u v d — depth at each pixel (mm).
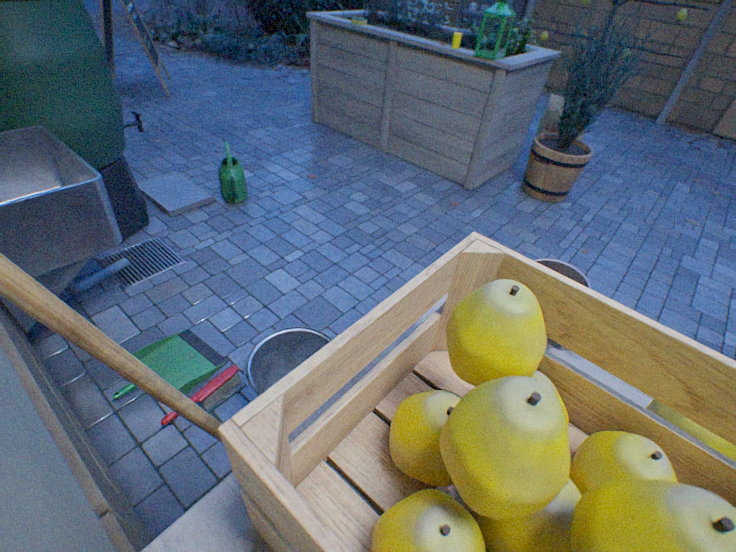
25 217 1030
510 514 224
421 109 2601
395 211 2326
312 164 2700
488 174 2709
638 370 343
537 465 210
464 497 236
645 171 3169
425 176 2718
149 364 1376
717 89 3967
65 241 1138
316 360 261
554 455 211
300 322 1595
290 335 1232
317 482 349
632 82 4401
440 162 2694
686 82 3905
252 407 231
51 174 1438
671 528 180
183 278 1728
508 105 2382
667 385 331
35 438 578
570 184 2517
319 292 1738
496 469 215
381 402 416
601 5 4268
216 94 3625
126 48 4591
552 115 3027
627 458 302
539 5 4644
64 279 1235
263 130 3077
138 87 3581
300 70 4528
